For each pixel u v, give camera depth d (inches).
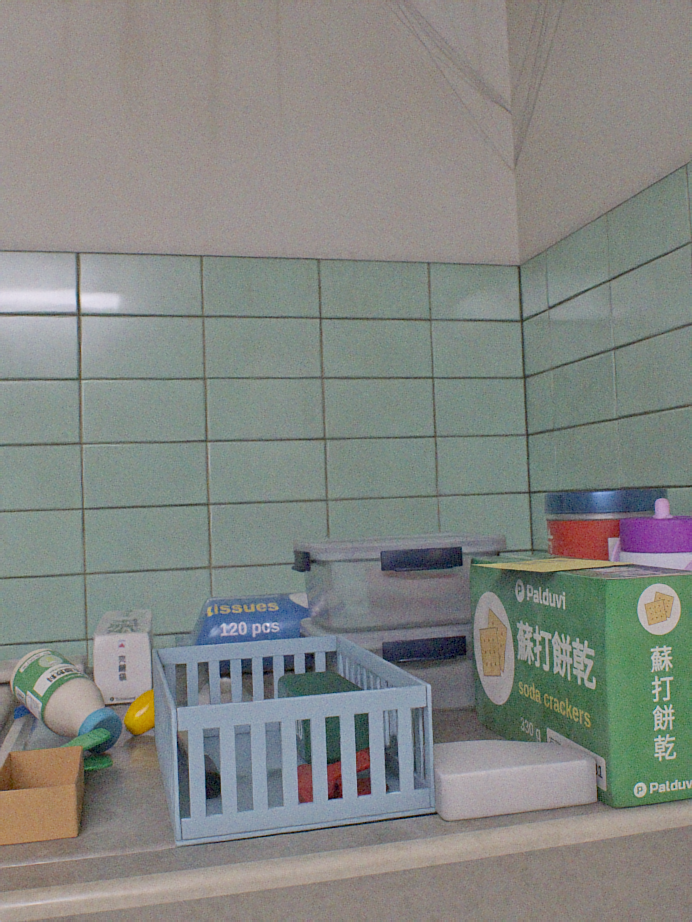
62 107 43.27
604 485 40.75
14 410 41.98
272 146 45.81
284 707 18.13
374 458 46.28
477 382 47.92
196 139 44.85
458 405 47.58
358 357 46.33
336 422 45.87
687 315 34.33
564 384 44.23
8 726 29.97
